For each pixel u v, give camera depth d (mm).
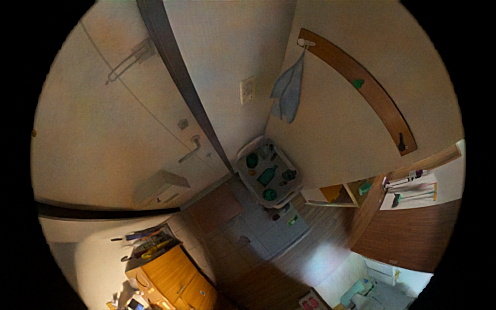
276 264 1184
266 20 188
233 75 325
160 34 109
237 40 220
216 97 366
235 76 333
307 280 1071
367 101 199
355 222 1300
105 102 146
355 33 108
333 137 405
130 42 95
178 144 510
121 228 565
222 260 1198
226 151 794
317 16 143
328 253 1190
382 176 1505
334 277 1032
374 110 193
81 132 115
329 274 1066
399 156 171
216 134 555
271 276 1126
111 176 308
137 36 96
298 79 337
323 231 1298
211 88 321
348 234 1253
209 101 362
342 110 305
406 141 130
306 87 377
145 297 319
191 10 99
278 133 779
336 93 287
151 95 249
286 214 1383
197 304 545
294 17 192
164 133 400
